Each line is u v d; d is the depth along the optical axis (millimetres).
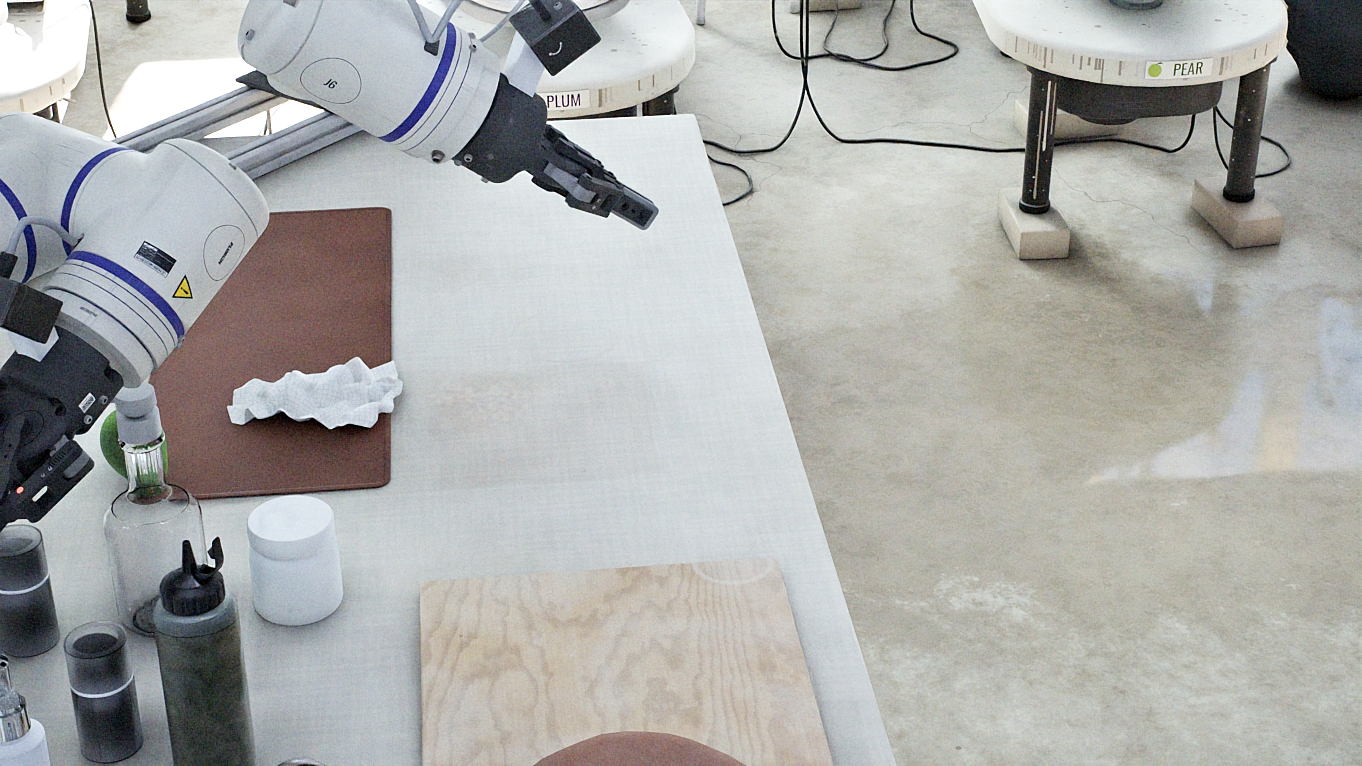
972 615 3130
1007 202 4207
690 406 2076
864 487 3429
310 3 1507
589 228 2420
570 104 3814
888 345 3834
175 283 1573
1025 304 3965
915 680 2998
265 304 2261
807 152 4571
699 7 5214
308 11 1507
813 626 1766
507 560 1852
